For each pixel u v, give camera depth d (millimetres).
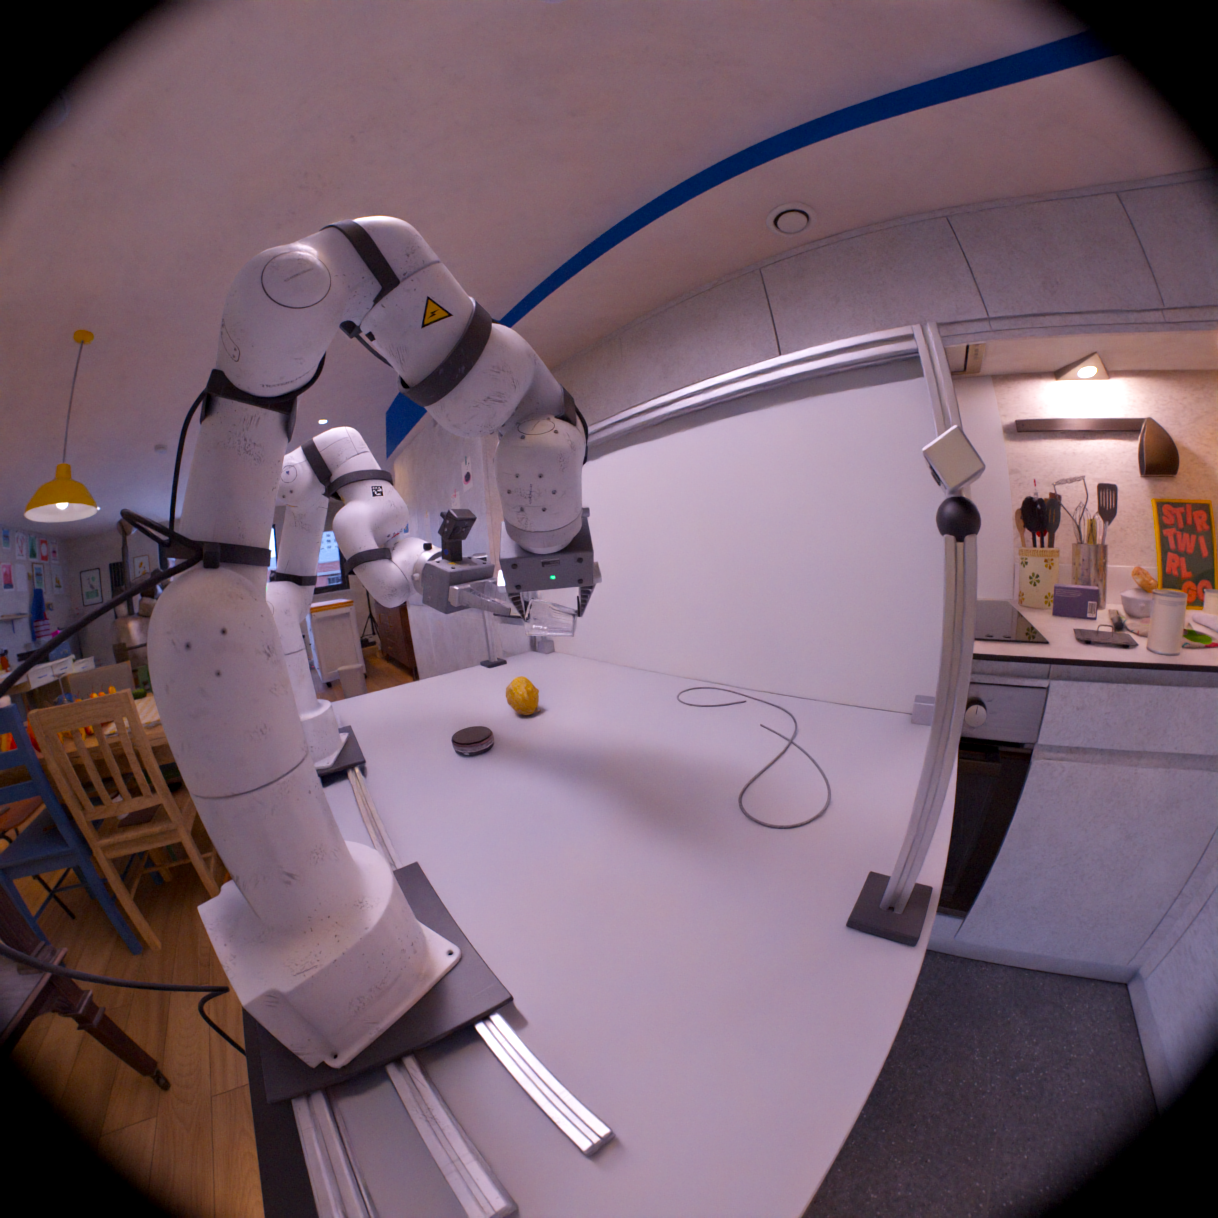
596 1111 100
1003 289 441
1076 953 250
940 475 154
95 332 463
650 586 892
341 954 126
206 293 712
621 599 967
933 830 177
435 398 239
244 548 206
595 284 1015
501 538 394
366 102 257
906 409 445
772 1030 139
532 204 693
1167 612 230
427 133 388
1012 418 719
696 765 495
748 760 487
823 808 352
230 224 381
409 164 461
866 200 525
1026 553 700
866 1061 96
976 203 377
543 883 305
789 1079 102
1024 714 444
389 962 150
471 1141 73
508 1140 78
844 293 742
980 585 898
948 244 490
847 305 749
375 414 2490
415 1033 128
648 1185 53
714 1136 77
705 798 418
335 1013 107
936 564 460
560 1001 182
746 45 214
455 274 936
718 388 644
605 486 944
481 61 243
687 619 830
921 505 463
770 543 665
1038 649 441
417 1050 119
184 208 257
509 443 295
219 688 118
